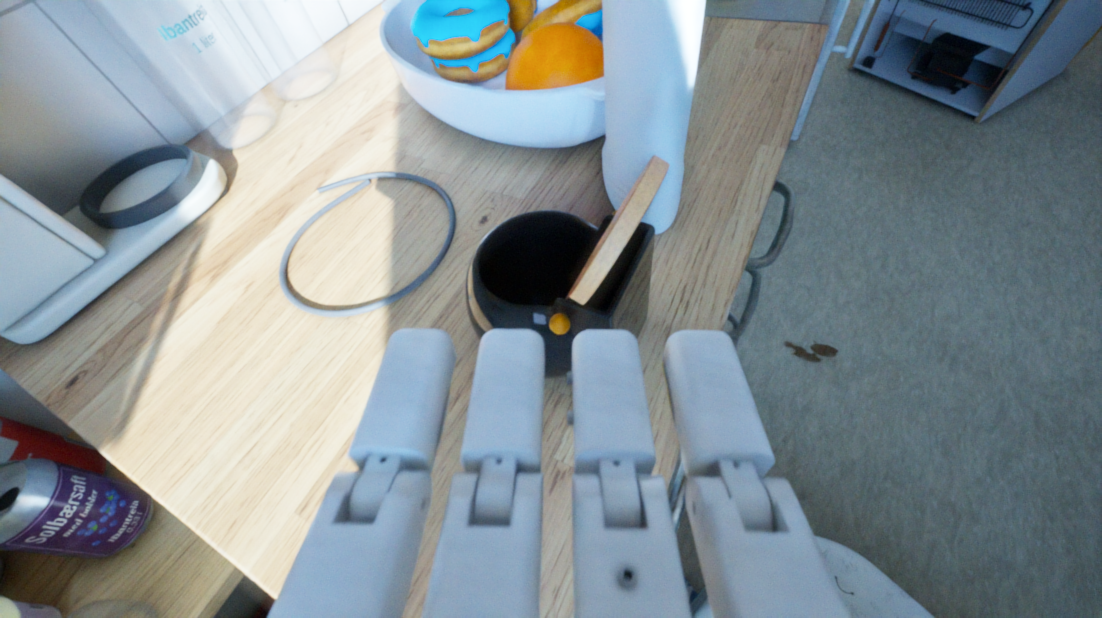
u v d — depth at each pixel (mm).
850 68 1889
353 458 78
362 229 377
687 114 259
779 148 361
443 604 56
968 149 1543
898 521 959
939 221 1389
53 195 424
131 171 442
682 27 212
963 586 883
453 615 55
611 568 59
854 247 1378
